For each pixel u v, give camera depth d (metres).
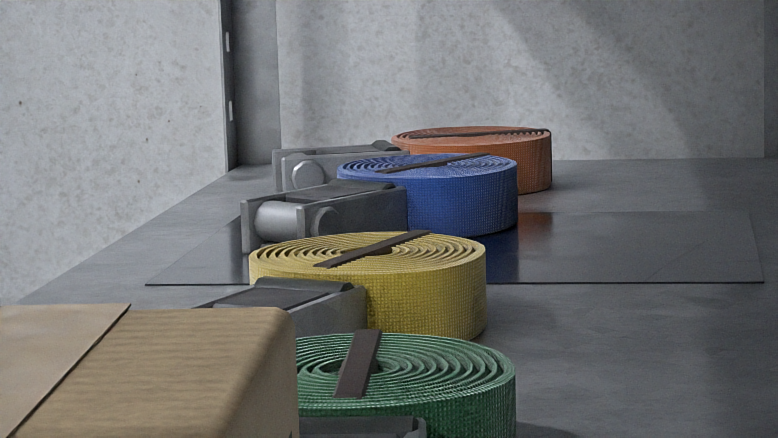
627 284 0.940
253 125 1.433
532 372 0.770
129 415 0.329
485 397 0.603
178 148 1.529
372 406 0.588
